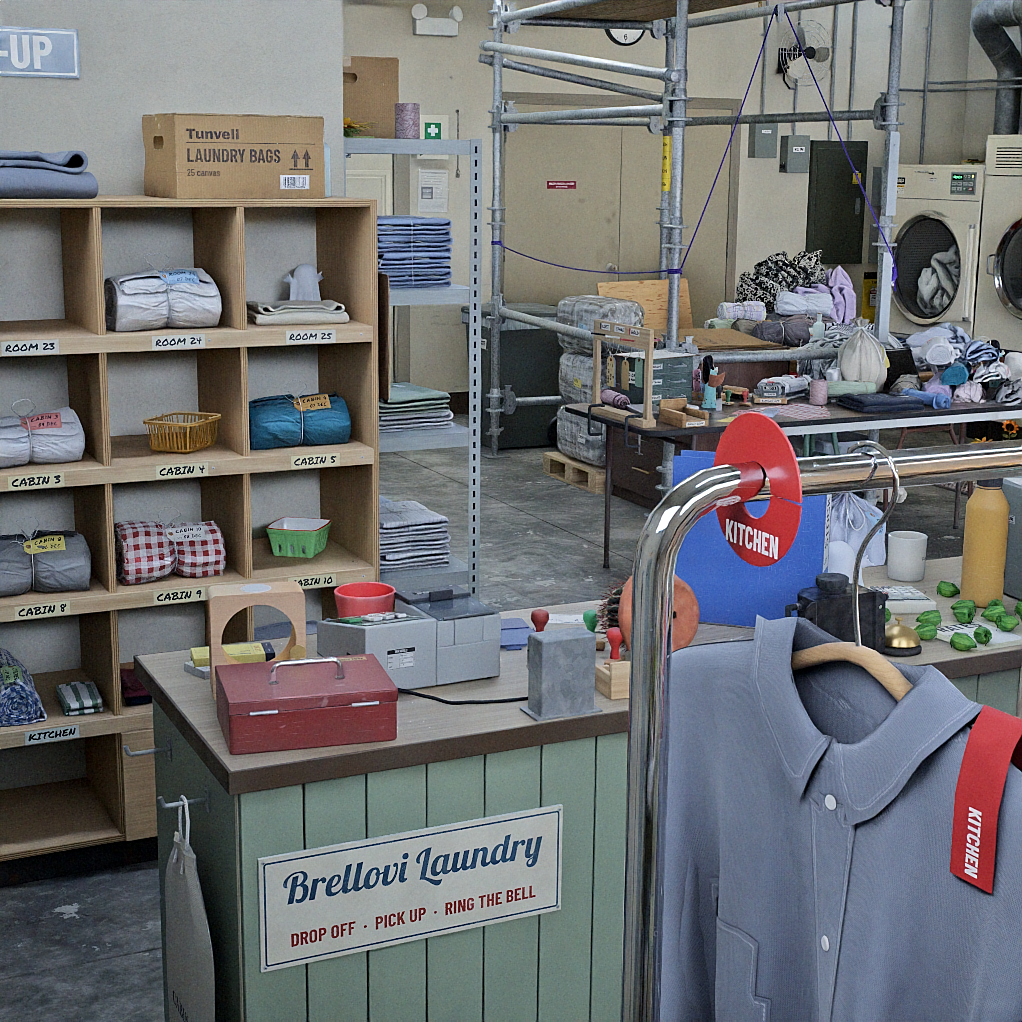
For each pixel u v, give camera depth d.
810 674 1.103
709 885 1.215
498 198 9.469
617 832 2.635
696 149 11.775
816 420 6.621
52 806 4.215
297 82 4.314
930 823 0.975
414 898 2.485
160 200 3.784
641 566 0.947
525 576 7.008
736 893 1.140
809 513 2.937
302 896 2.401
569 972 2.648
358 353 4.173
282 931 2.398
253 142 3.903
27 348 3.707
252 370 4.397
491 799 2.519
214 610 2.550
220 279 4.048
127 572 3.969
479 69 10.940
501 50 9.009
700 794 1.206
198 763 2.541
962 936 0.970
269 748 2.364
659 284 9.878
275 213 4.340
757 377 7.985
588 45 11.254
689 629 2.789
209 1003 2.420
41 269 4.106
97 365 3.821
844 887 1.039
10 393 4.132
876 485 1.003
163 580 4.040
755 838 1.121
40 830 4.065
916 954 1.005
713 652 1.170
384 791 2.434
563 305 8.958
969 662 2.860
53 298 4.133
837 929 1.048
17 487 3.758
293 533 4.255
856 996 1.025
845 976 1.035
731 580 3.011
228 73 4.231
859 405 6.834
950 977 0.986
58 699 4.098
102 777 4.199
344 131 4.965
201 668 2.703
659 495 8.214
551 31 11.113
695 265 11.962
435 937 2.524
